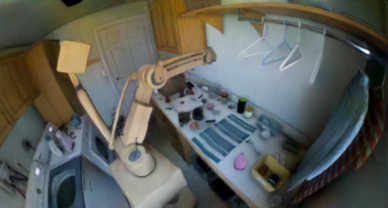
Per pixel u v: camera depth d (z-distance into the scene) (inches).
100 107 88.82
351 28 4.76
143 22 75.06
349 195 4.20
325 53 14.93
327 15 6.44
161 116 58.39
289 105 29.36
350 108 7.98
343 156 8.78
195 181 58.34
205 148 33.96
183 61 22.07
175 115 47.15
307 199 14.83
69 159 30.91
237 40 34.46
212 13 30.30
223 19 33.81
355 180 4.70
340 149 7.02
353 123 5.87
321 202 9.41
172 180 23.31
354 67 9.59
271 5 12.80
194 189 54.78
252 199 20.91
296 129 29.57
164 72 19.41
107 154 58.37
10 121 10.83
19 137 17.91
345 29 6.81
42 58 29.14
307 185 15.52
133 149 19.12
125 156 18.19
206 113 46.28
